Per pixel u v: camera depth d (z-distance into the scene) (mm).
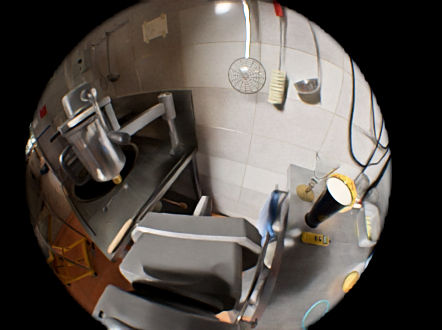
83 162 254
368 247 173
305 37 191
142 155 700
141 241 90
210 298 54
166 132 736
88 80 683
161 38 366
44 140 683
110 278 809
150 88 577
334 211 217
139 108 686
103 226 409
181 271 67
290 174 452
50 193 1527
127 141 231
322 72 249
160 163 641
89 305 479
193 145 718
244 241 86
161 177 575
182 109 584
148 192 520
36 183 1331
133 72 534
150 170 611
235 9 208
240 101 466
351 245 223
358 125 270
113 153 301
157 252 81
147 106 653
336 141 370
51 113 671
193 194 1140
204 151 736
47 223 506
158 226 103
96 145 248
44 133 657
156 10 246
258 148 575
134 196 508
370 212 239
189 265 71
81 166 680
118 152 322
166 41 374
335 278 176
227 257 75
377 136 214
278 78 305
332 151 404
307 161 496
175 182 1134
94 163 265
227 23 264
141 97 622
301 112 384
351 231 255
